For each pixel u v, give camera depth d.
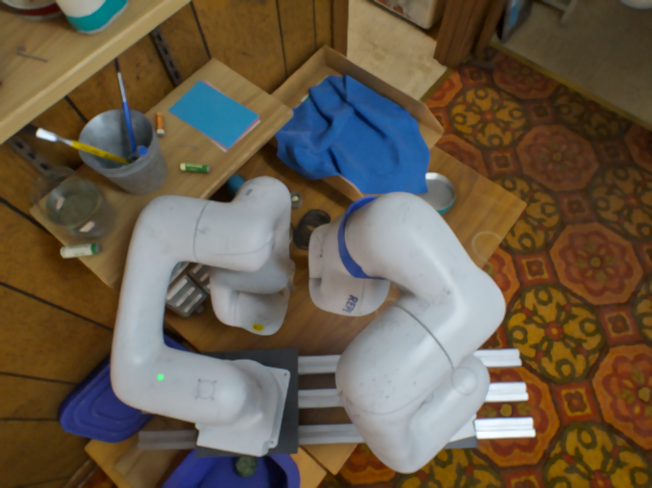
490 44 2.132
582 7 2.235
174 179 0.643
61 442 1.153
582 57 2.100
